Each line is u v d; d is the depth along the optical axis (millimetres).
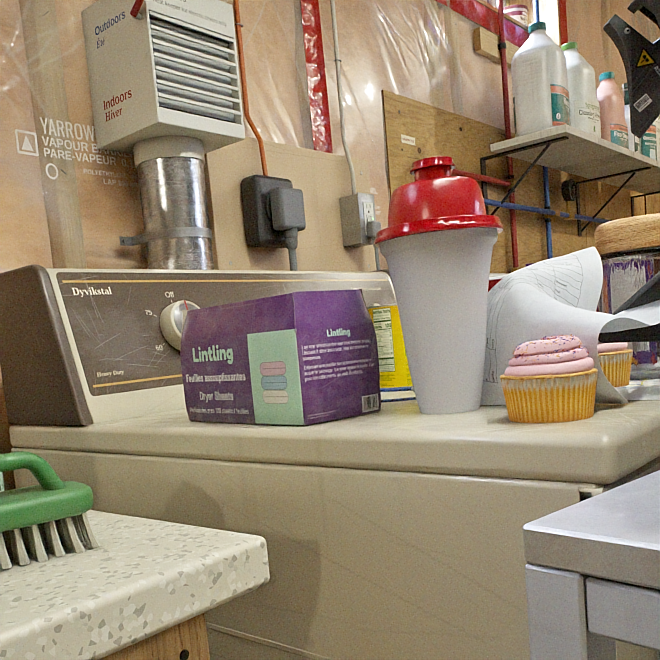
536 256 2261
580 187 2528
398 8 1713
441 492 483
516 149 1917
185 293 928
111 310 841
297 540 579
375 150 1640
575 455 419
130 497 726
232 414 649
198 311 682
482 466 460
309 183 1451
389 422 555
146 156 1082
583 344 493
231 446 615
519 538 450
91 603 404
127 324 851
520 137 1868
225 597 477
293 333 574
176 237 1090
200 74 1077
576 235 2502
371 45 1627
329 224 1499
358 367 614
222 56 1109
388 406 674
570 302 609
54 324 781
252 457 601
